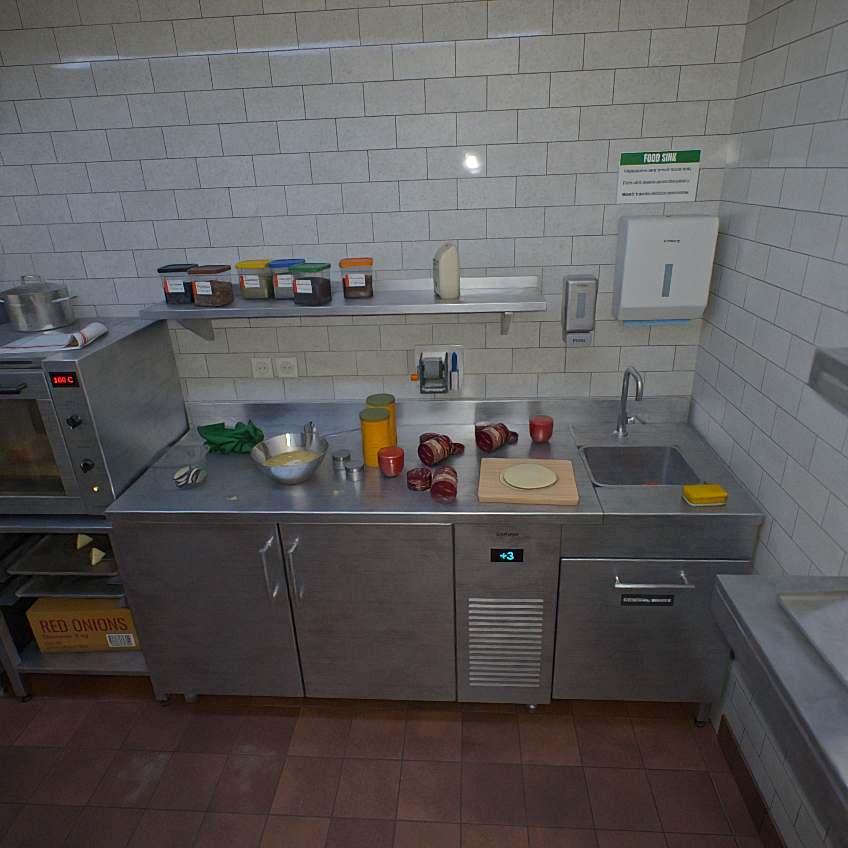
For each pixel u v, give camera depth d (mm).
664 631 1866
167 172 2056
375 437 1973
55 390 1759
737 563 1749
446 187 2014
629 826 1762
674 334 2160
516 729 2080
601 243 2052
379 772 1950
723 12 1769
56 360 1722
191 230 2129
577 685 1979
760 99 1697
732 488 1799
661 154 1926
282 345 2278
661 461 2105
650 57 1827
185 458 2137
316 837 1767
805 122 1473
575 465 1975
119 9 1871
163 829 1805
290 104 1946
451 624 1912
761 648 1111
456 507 1758
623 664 1930
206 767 1990
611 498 1772
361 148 1984
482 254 2093
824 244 1399
